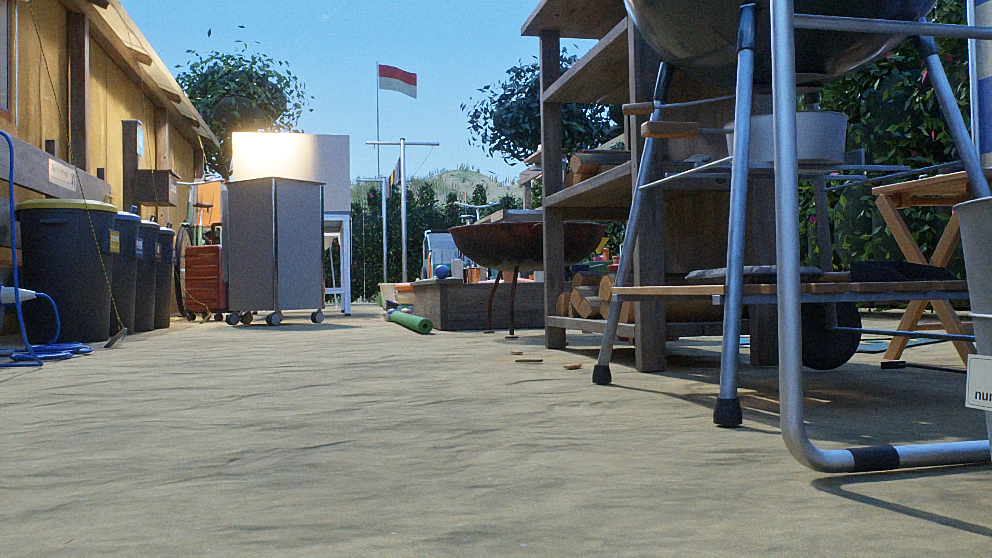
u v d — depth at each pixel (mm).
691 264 2287
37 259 3260
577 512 680
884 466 788
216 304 5740
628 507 693
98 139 5797
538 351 2445
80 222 3299
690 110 2279
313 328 4377
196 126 8994
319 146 6263
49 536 632
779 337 781
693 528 630
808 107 1588
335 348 2717
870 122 4039
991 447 698
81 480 838
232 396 1500
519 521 658
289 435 1079
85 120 5123
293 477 839
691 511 679
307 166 6240
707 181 1812
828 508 680
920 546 575
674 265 2399
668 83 1509
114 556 582
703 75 1425
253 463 909
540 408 1280
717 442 975
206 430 1126
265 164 6176
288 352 2571
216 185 7566
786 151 776
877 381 1545
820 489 741
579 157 2212
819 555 561
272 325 4742
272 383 1711
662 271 1785
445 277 3947
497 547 591
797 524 636
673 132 1341
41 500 751
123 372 1988
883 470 797
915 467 817
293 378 1797
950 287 1198
